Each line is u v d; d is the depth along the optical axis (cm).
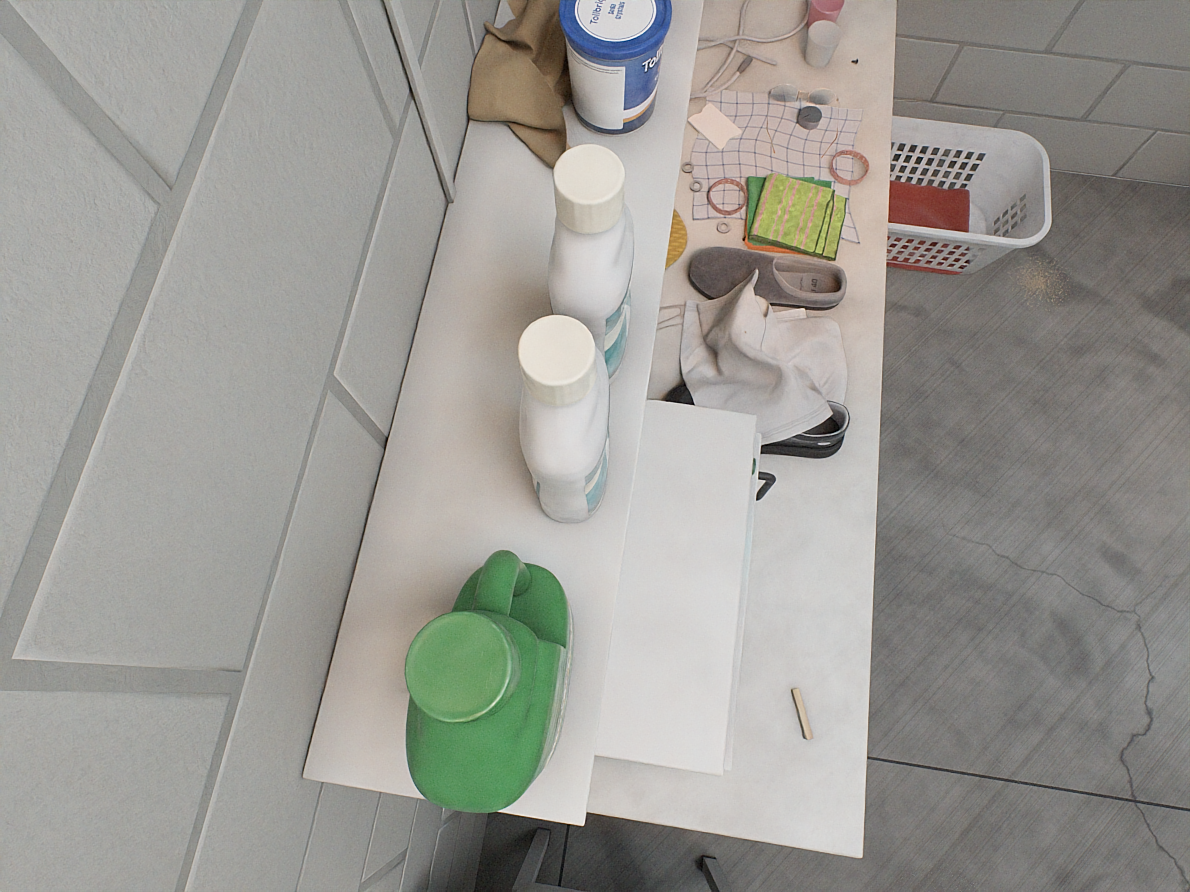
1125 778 194.4
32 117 29.2
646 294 79.1
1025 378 229.5
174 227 38.6
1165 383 228.9
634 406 75.2
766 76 153.4
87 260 33.0
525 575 54.3
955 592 209.3
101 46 32.0
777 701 115.6
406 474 73.0
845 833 109.9
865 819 191.5
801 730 114.3
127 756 40.9
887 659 203.7
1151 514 216.2
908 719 199.0
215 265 42.3
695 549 90.9
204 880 51.0
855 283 138.4
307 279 53.4
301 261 52.2
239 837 55.3
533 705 46.5
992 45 212.4
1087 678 202.1
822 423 126.5
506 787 45.6
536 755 46.8
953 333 234.3
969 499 217.7
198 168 39.9
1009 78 221.7
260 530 51.8
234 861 55.0
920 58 219.9
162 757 44.2
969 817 191.6
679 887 186.8
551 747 56.0
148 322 37.5
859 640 118.4
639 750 83.9
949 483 219.2
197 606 45.4
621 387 75.8
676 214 142.2
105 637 37.6
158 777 44.1
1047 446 222.7
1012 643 205.0
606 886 186.9
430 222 78.6
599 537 71.0
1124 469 220.4
